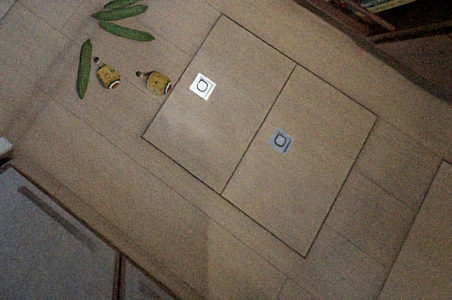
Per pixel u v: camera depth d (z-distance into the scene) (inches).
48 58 47.62
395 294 41.09
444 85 40.79
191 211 43.24
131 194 43.73
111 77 44.26
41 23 48.72
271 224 42.86
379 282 41.35
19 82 46.94
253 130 45.32
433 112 45.59
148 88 45.31
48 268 27.96
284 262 41.91
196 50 47.68
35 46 48.01
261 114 45.76
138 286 34.62
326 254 42.06
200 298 41.16
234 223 42.90
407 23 37.84
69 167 44.50
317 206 43.26
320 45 47.67
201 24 48.48
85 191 43.86
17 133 45.49
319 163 44.36
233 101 46.16
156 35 48.19
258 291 41.26
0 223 29.19
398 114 45.57
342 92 46.40
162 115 45.85
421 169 44.07
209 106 46.04
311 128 45.31
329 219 42.90
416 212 42.98
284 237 42.53
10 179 37.35
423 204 43.19
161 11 48.94
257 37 48.03
